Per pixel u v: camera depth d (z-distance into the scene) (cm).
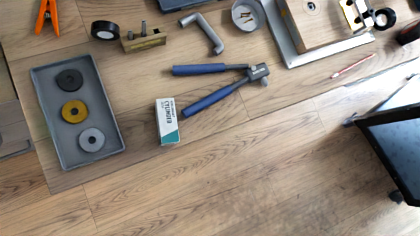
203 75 69.2
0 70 63.3
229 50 71.8
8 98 62.7
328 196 164.9
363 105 180.9
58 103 60.5
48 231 131.4
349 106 178.5
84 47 64.2
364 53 80.8
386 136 157.4
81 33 64.6
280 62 74.4
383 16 84.7
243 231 150.8
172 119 59.4
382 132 157.2
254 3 74.0
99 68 64.1
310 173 164.9
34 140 58.7
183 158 150.6
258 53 73.5
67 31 64.0
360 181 171.1
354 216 166.2
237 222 150.9
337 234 162.0
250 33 74.0
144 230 140.4
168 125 59.0
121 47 66.0
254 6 74.5
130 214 140.3
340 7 75.2
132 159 62.2
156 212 143.0
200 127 66.8
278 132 165.0
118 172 142.4
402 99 164.0
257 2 73.7
